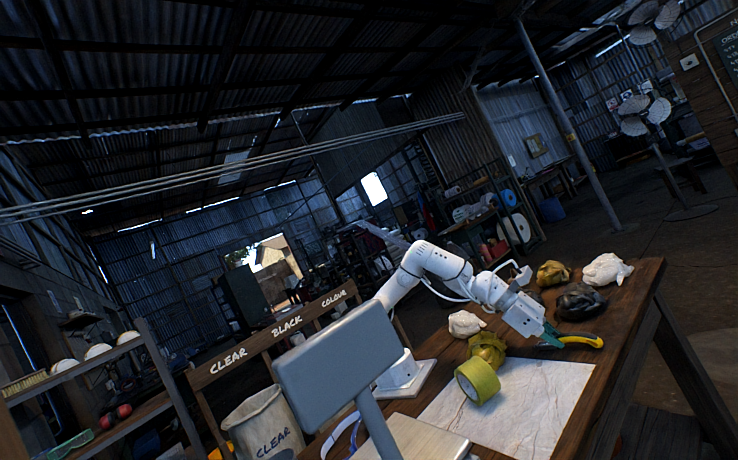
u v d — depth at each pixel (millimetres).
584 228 4623
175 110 3315
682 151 5127
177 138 8178
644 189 5211
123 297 10945
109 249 11094
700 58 3319
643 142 8137
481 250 4451
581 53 8371
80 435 1707
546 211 5861
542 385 764
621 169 7975
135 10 1998
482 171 5296
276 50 2820
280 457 846
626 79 7973
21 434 1817
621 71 7995
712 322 1862
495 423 717
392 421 717
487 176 4989
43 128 2739
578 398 681
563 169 7283
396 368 1029
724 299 2003
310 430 388
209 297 12293
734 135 3335
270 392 2320
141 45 2223
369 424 440
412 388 994
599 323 900
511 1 3461
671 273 2509
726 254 2456
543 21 4384
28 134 2824
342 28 3015
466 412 794
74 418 2768
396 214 11344
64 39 2018
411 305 4905
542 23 4435
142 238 11666
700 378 1072
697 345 1747
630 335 817
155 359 1861
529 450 616
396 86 4950
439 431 618
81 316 3151
